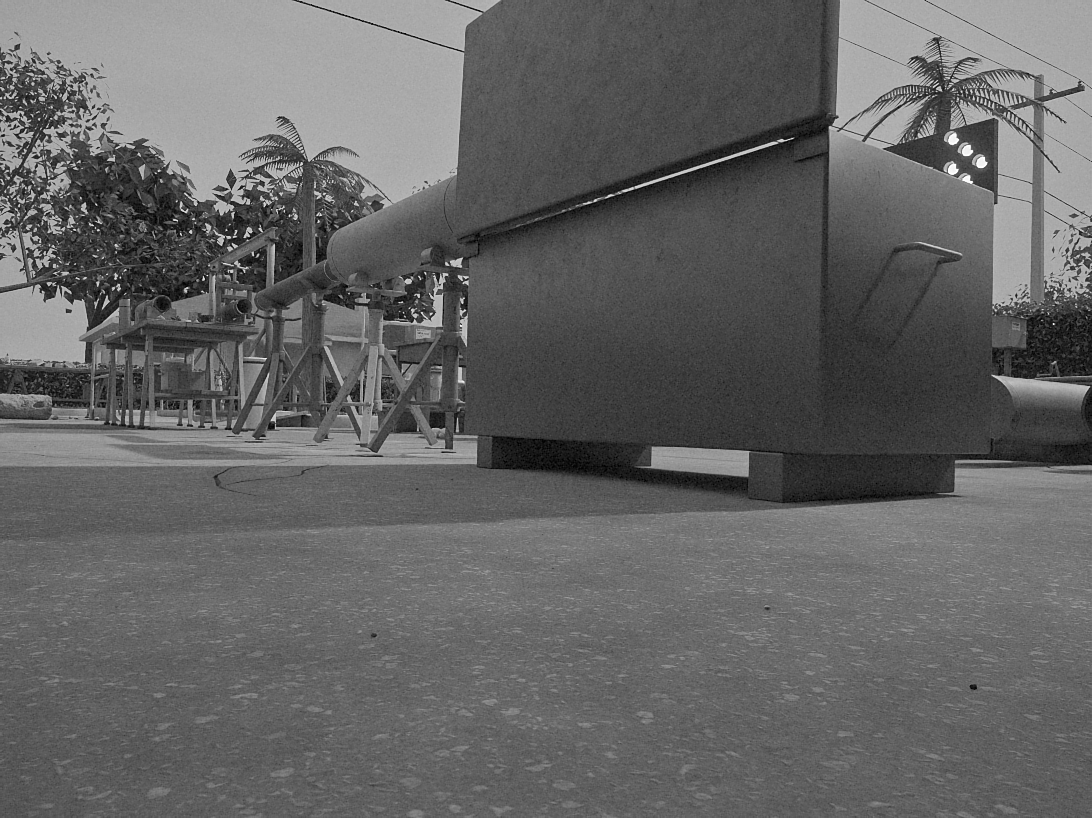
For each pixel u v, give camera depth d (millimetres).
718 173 1608
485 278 2313
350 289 3464
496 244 2271
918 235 1578
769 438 1488
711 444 1602
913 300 1568
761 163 1522
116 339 7055
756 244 1526
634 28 1775
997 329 7975
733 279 1569
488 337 2290
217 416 10826
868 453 1483
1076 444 3714
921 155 7704
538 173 2042
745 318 1542
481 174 2272
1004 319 7923
